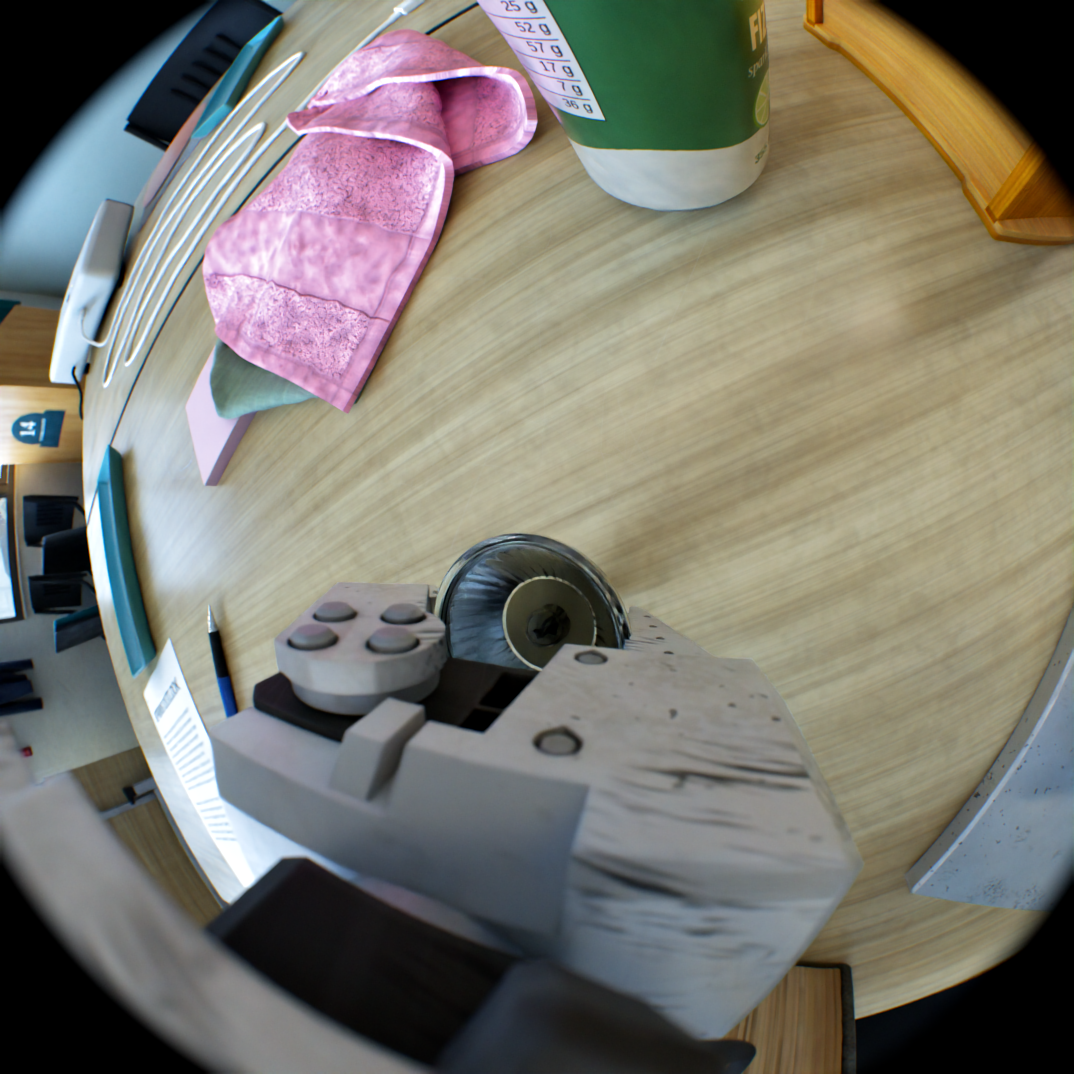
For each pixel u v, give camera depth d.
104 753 1.102
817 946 0.112
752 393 0.118
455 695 0.052
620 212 0.127
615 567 0.140
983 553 0.091
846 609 0.112
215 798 0.312
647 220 0.124
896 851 0.101
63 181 0.672
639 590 0.137
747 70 0.053
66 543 0.992
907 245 0.089
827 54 0.078
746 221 0.111
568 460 0.143
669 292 0.125
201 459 0.228
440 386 0.160
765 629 0.122
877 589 0.107
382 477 0.175
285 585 0.209
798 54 0.084
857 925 0.105
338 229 0.156
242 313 0.190
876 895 0.103
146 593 0.325
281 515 0.206
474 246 0.150
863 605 0.109
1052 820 0.060
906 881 0.098
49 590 0.987
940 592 0.098
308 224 0.155
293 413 0.197
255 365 0.202
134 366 0.331
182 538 0.268
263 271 0.180
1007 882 0.065
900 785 0.103
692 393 0.125
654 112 0.068
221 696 0.244
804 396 0.112
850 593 0.111
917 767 0.100
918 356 0.095
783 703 0.050
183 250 0.279
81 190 0.811
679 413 0.128
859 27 0.052
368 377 0.175
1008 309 0.075
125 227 0.382
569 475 0.143
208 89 0.439
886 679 0.106
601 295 0.133
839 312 0.104
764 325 0.114
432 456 0.164
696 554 0.129
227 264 0.177
